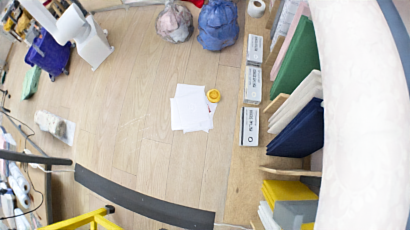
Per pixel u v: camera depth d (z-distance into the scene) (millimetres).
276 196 530
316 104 365
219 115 856
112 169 766
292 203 201
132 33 980
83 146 784
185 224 712
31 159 386
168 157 798
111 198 720
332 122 158
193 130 830
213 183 775
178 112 841
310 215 188
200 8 1031
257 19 956
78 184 721
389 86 94
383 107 96
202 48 949
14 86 877
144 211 716
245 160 755
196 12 1022
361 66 120
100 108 848
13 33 855
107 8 1031
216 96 846
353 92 127
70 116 826
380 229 67
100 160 773
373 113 104
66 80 893
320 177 583
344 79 141
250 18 956
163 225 709
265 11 979
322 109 357
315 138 492
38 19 319
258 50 826
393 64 94
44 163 487
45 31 573
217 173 787
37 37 511
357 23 126
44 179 474
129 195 731
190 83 894
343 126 136
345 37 141
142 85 887
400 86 88
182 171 784
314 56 531
